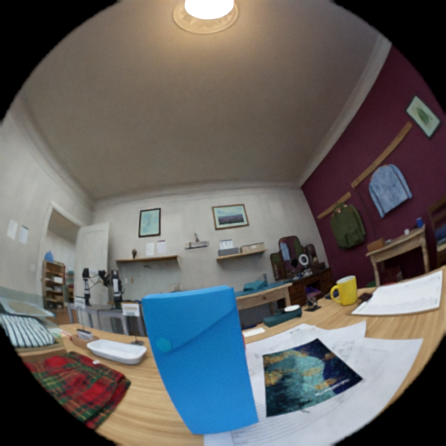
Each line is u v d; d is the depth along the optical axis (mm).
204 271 2100
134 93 888
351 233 1669
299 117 1508
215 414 54
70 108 563
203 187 2660
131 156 1678
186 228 2341
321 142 1947
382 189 1055
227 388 77
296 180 2980
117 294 1151
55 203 1117
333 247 2219
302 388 93
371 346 92
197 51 648
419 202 518
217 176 2563
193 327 101
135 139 1452
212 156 2092
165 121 1364
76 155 1183
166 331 94
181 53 634
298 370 145
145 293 1819
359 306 268
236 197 2696
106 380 79
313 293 1720
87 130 979
